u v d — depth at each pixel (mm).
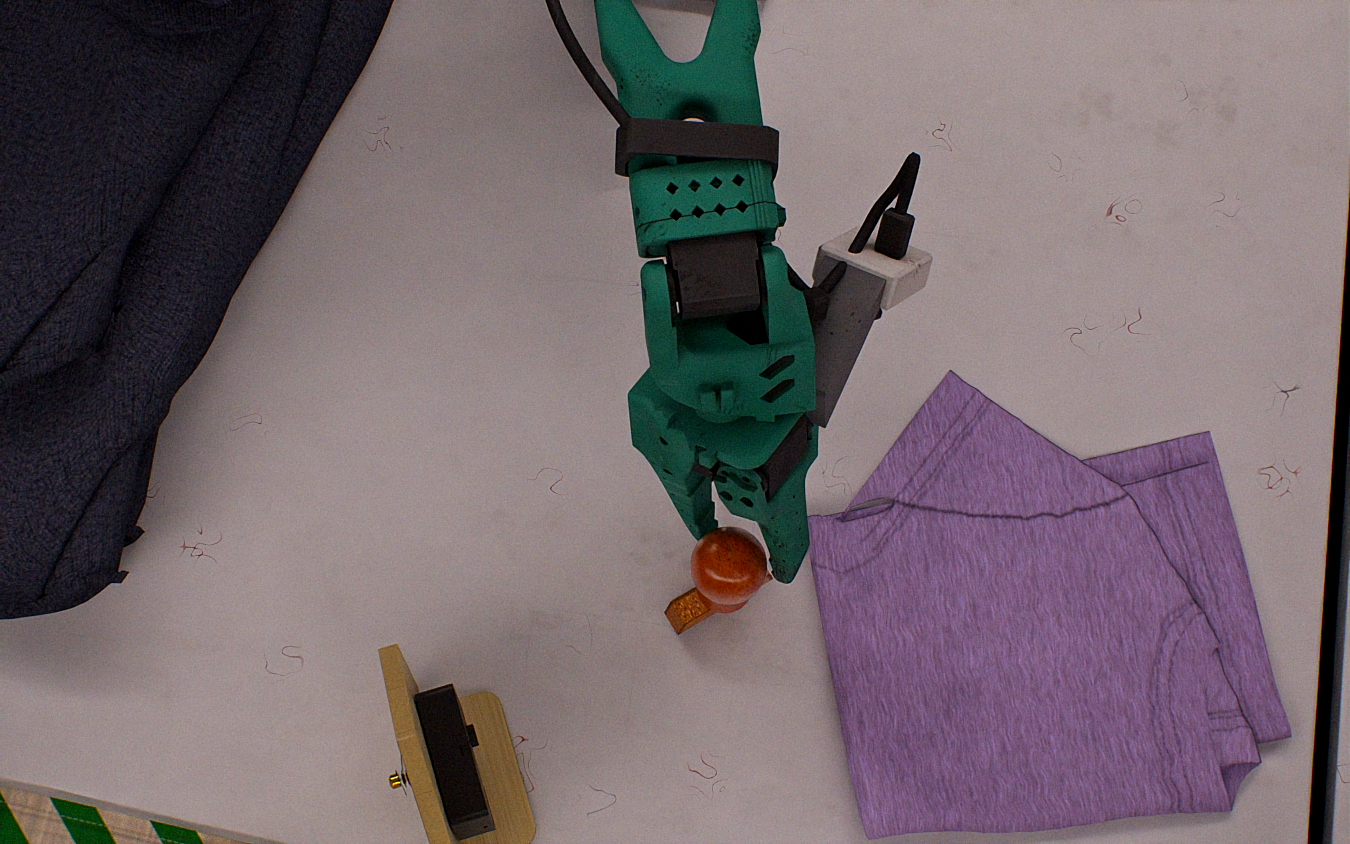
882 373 1084
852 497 1070
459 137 1108
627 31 884
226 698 1043
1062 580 1053
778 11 1126
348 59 1091
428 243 1095
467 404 1077
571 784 1037
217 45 1031
